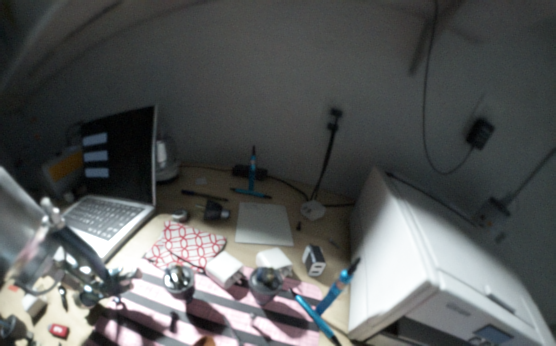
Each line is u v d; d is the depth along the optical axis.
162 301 0.251
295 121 0.387
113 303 0.242
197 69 0.322
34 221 0.112
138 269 0.203
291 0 0.139
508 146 0.143
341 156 0.415
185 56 0.291
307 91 0.313
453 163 0.266
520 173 0.155
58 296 0.238
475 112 0.150
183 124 0.477
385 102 0.257
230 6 0.169
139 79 0.356
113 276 0.188
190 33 0.233
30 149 0.719
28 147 0.694
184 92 0.386
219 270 0.255
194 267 0.285
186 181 0.476
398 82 0.206
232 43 0.250
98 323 0.220
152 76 0.347
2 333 0.135
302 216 0.398
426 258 0.129
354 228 0.345
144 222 0.359
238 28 0.215
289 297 0.269
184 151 0.562
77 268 0.165
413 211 0.184
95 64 0.296
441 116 0.207
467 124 0.180
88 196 0.413
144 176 0.331
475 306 0.102
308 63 0.254
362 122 0.321
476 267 0.135
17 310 0.206
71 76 0.322
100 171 0.355
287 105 0.358
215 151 0.533
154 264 0.287
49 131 0.572
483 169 0.220
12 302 0.213
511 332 0.090
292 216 0.394
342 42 0.188
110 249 0.292
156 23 0.205
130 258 0.298
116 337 0.213
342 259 0.327
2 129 0.580
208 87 0.364
